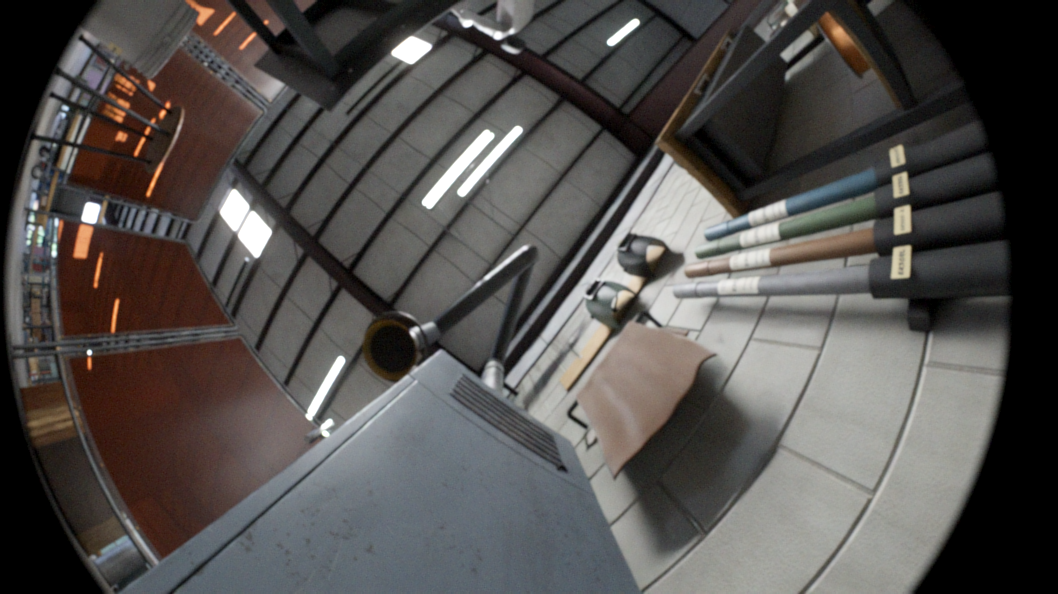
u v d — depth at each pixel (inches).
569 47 263.35
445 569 7.32
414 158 252.71
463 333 260.53
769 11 60.29
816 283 12.19
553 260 267.19
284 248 241.78
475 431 20.52
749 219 24.23
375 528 7.36
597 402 30.55
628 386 26.39
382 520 7.93
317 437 12.38
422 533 8.52
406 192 247.12
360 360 253.71
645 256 47.71
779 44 10.67
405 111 249.96
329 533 5.90
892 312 6.90
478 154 119.37
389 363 52.36
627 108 271.84
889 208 6.91
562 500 17.83
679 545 12.28
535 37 259.18
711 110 22.51
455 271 258.56
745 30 25.95
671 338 25.16
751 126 24.90
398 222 253.05
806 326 14.16
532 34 258.77
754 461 12.25
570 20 262.35
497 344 95.54
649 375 23.57
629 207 164.39
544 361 82.01
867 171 8.92
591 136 268.43
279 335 243.32
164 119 19.51
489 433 21.68
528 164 262.24
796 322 15.37
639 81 272.65
